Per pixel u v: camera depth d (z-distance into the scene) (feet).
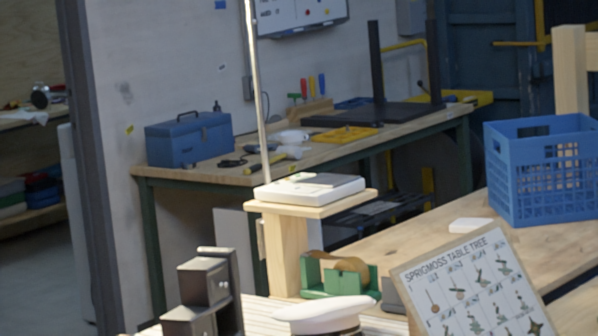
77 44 17.847
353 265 11.463
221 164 17.879
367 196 11.631
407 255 12.918
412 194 21.124
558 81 16.128
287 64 21.063
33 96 24.443
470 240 10.339
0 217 23.984
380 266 12.636
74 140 18.326
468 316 9.943
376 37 21.089
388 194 21.290
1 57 25.462
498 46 23.078
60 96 25.887
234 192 17.449
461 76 23.705
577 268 12.041
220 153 18.639
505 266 10.488
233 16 20.039
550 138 13.347
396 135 19.404
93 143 18.081
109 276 18.481
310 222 18.763
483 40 23.247
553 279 11.754
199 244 19.797
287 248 11.867
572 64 15.956
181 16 19.204
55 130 26.586
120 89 18.395
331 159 18.284
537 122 14.396
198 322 10.439
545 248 12.720
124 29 18.379
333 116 20.195
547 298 11.889
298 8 21.119
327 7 21.673
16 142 25.866
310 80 21.021
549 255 12.482
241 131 20.342
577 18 23.557
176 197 19.365
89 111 17.989
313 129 20.010
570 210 13.917
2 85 25.522
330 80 21.919
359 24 22.416
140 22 18.599
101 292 18.672
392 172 23.415
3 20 25.441
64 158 19.719
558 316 11.181
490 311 10.136
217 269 10.665
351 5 22.216
